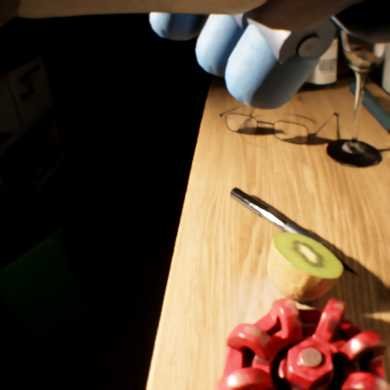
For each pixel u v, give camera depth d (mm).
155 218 1619
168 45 3256
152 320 1156
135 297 1247
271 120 497
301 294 216
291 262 216
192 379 201
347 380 163
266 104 65
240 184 372
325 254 240
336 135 441
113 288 1292
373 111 428
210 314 242
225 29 69
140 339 1094
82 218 1681
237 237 305
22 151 1884
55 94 1772
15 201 1075
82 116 2885
